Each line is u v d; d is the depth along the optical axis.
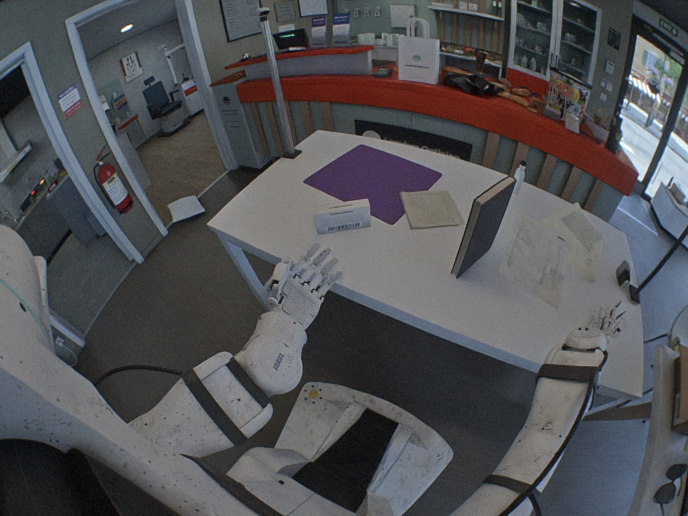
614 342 0.424
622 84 1.148
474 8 1.560
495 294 0.584
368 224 0.746
